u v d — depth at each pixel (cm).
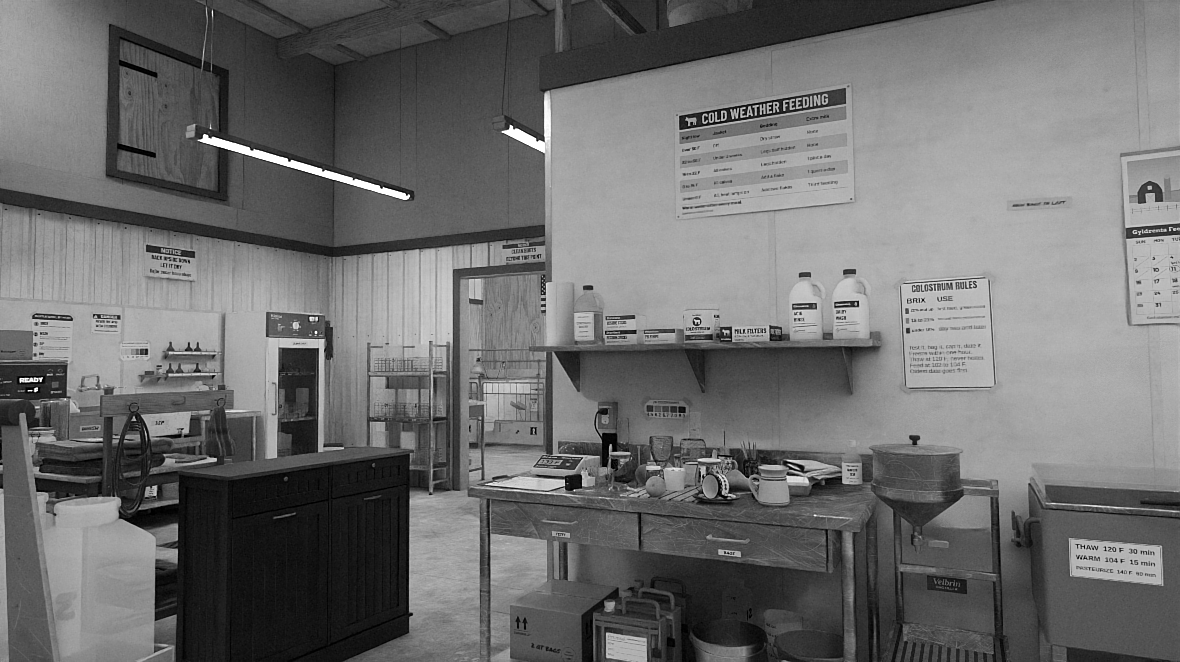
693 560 302.9
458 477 771.8
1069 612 195.6
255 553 296.0
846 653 212.0
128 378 650.3
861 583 273.6
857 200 279.6
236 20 760.0
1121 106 243.3
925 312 267.0
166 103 689.5
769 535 221.2
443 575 462.8
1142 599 188.7
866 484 265.9
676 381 309.3
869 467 271.4
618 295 323.0
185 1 710.1
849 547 212.7
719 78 306.1
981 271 259.9
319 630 319.9
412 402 769.1
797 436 286.2
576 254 333.2
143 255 667.7
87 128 626.7
